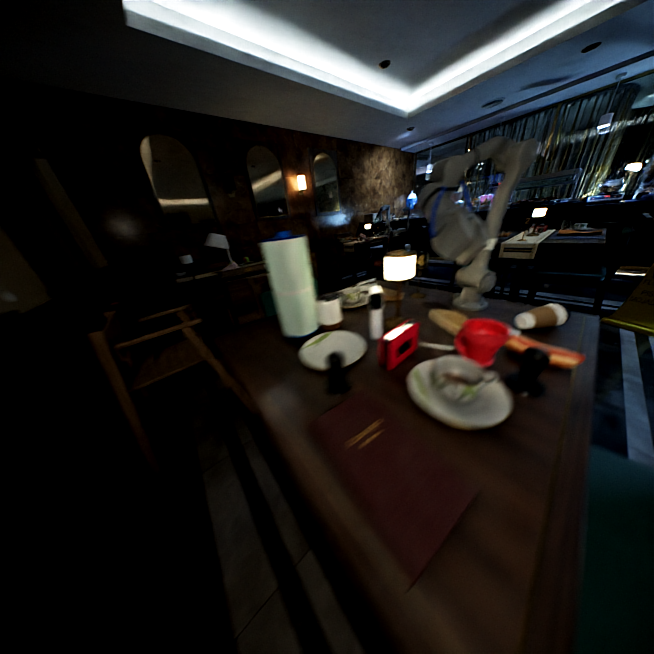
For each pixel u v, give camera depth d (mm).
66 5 1187
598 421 1045
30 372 643
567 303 2184
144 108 2099
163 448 1188
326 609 631
